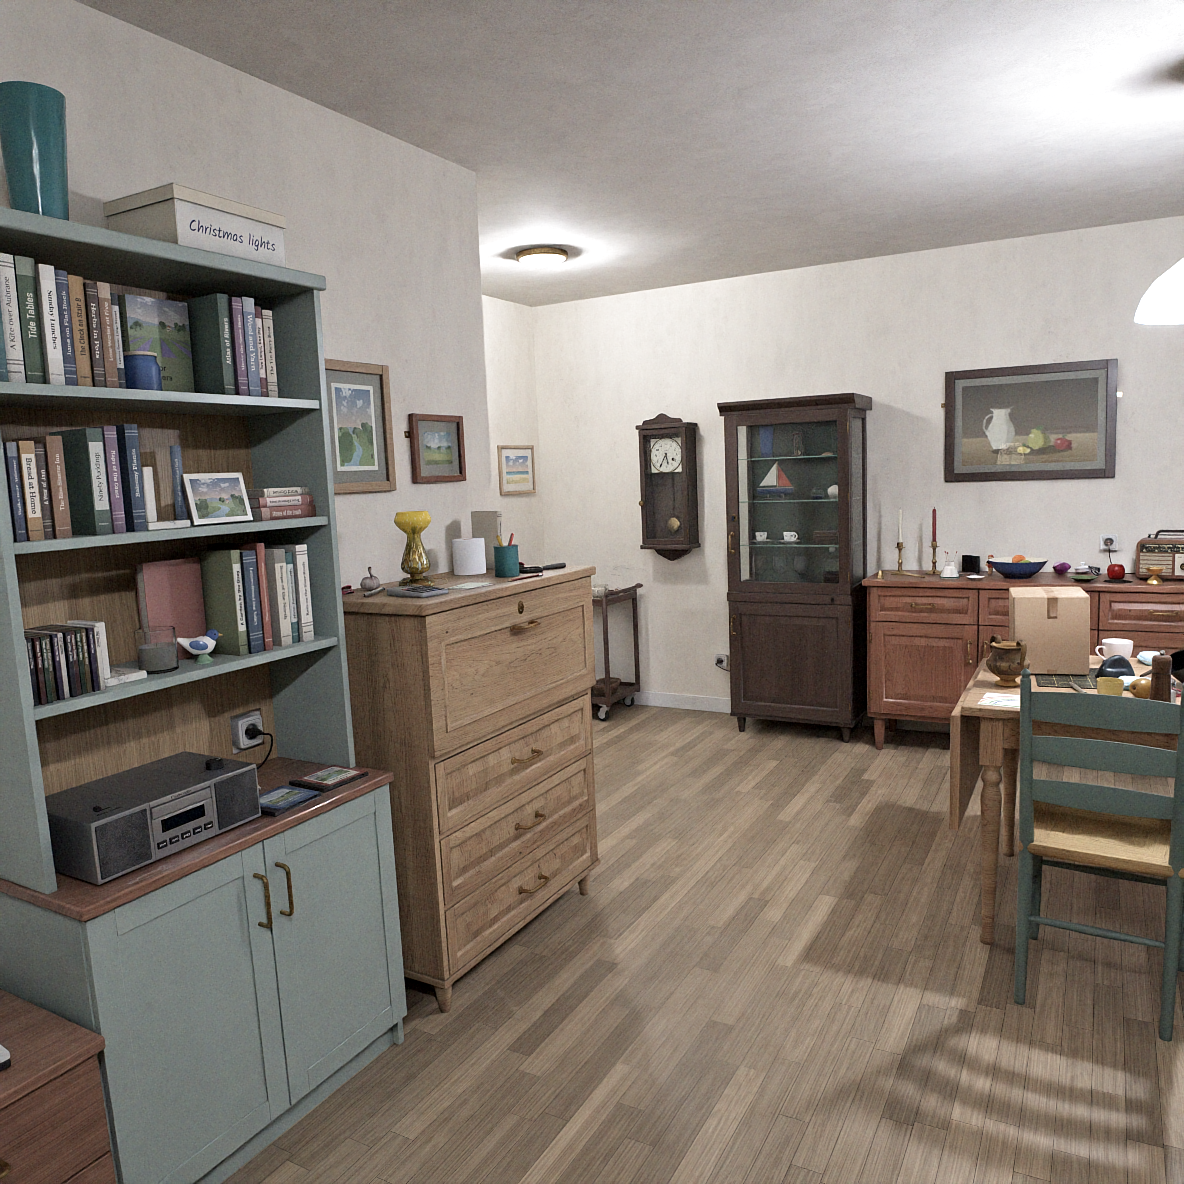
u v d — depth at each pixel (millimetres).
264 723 2390
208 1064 1816
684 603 5513
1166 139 3044
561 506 5843
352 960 2174
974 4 2095
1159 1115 1959
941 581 4315
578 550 5825
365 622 2401
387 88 2439
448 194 3033
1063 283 4317
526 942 2859
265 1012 1938
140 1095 1682
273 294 2186
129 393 1757
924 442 4725
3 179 1792
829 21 2162
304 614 2205
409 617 2324
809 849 3463
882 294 4727
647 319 5386
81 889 1648
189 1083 1777
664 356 5365
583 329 5600
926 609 4375
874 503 4890
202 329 2015
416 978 2477
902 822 3680
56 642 1669
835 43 2279
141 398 1780
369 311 2723
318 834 2065
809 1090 2112
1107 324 4251
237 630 2049
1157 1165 1817
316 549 2259
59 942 1631
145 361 1847
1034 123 2872
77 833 1659
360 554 2719
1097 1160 1843
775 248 4453
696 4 2061
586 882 3154
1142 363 4203
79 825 1652
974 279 4505
